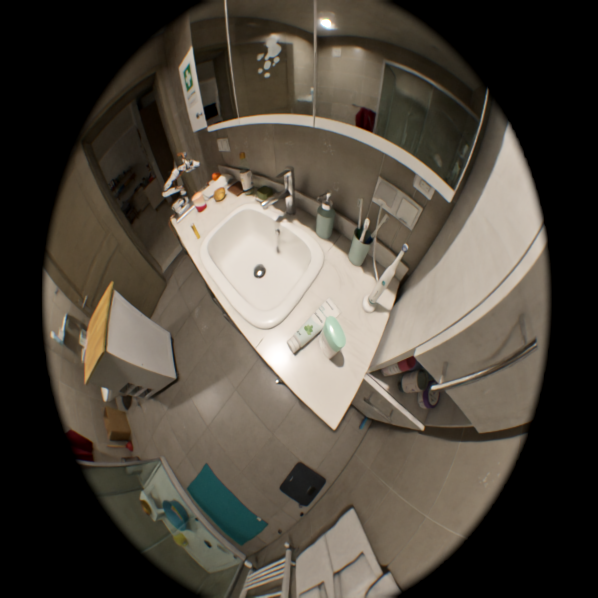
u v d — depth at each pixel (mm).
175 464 745
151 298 1353
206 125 451
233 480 793
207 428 970
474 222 113
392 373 407
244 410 1063
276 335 436
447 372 160
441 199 233
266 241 746
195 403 1050
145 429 814
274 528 591
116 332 481
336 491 683
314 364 402
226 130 588
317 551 248
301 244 589
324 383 381
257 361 1229
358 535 229
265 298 638
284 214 651
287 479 813
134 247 942
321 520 511
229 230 678
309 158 470
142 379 722
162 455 745
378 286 377
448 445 237
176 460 769
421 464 310
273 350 419
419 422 372
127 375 567
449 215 232
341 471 838
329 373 391
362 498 455
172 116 603
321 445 947
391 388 443
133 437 701
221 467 832
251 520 614
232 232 697
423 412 382
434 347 167
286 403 1093
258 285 666
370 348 412
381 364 367
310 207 618
